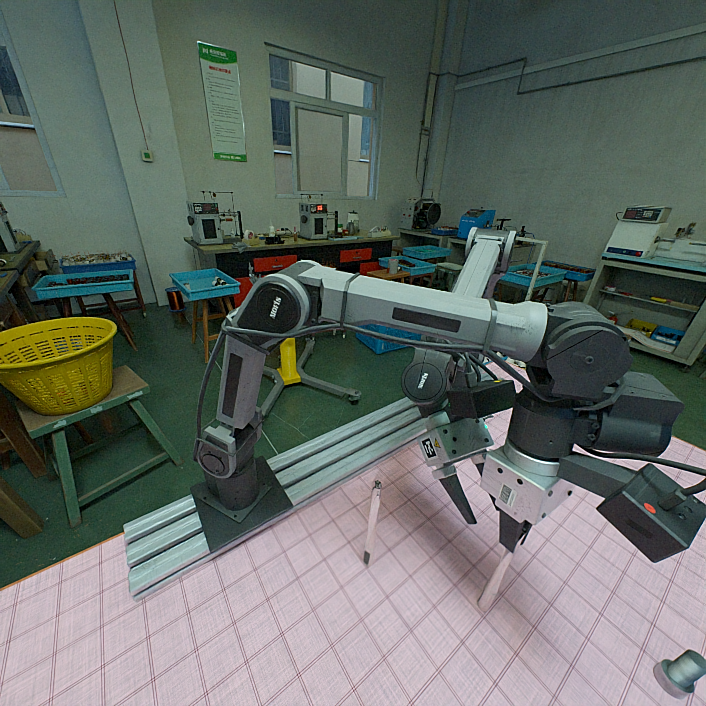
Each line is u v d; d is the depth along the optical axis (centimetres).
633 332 293.4
